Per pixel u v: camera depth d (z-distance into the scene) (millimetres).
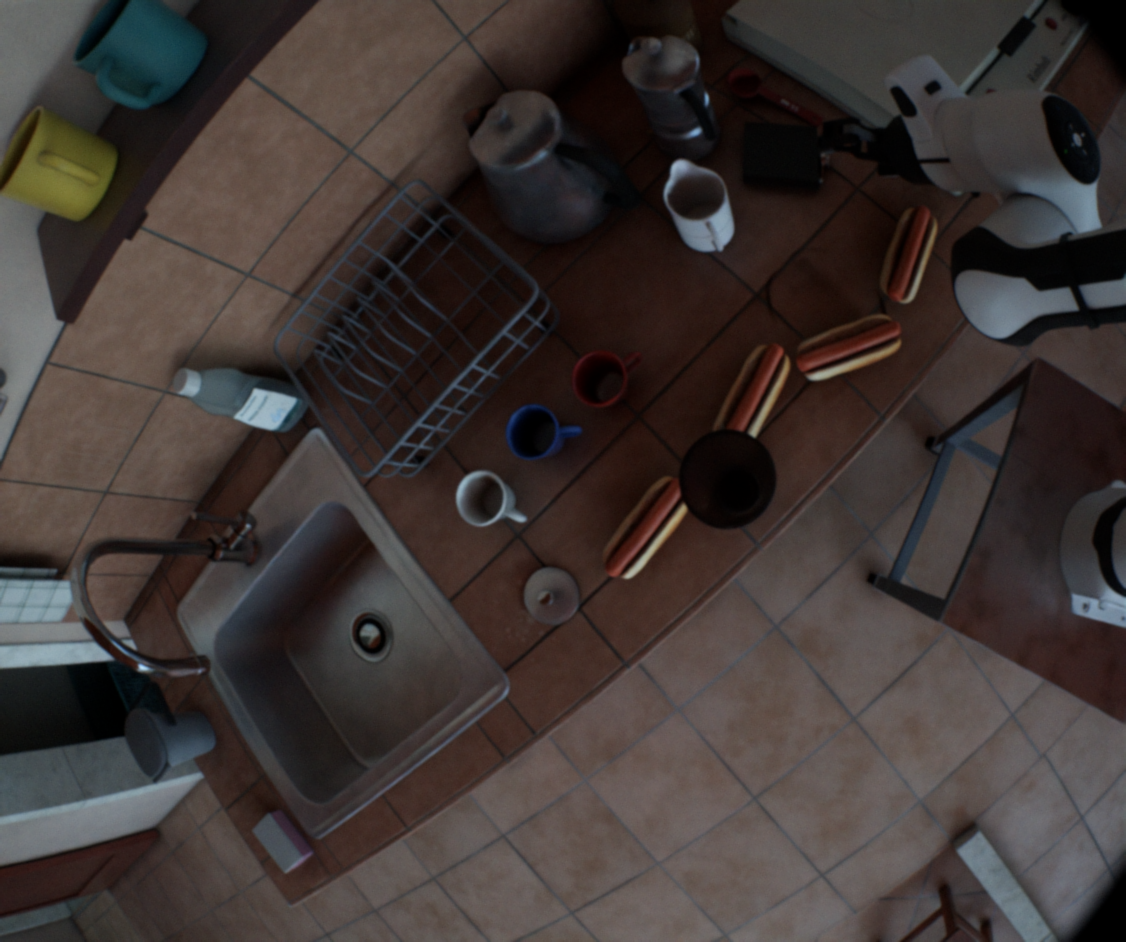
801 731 1425
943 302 623
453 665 996
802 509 675
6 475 682
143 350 730
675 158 764
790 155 689
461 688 809
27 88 387
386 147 751
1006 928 1237
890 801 1299
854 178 675
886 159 526
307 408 957
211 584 1006
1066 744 1107
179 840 2249
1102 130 513
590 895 1573
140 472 881
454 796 801
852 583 1423
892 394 643
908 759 1299
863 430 654
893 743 1323
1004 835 1144
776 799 1423
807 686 1436
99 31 365
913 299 639
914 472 1386
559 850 1627
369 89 662
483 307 855
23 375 619
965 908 1331
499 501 812
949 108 393
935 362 625
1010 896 1065
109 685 2466
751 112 735
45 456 718
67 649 1038
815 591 1458
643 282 772
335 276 875
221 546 899
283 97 599
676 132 704
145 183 423
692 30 715
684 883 1478
